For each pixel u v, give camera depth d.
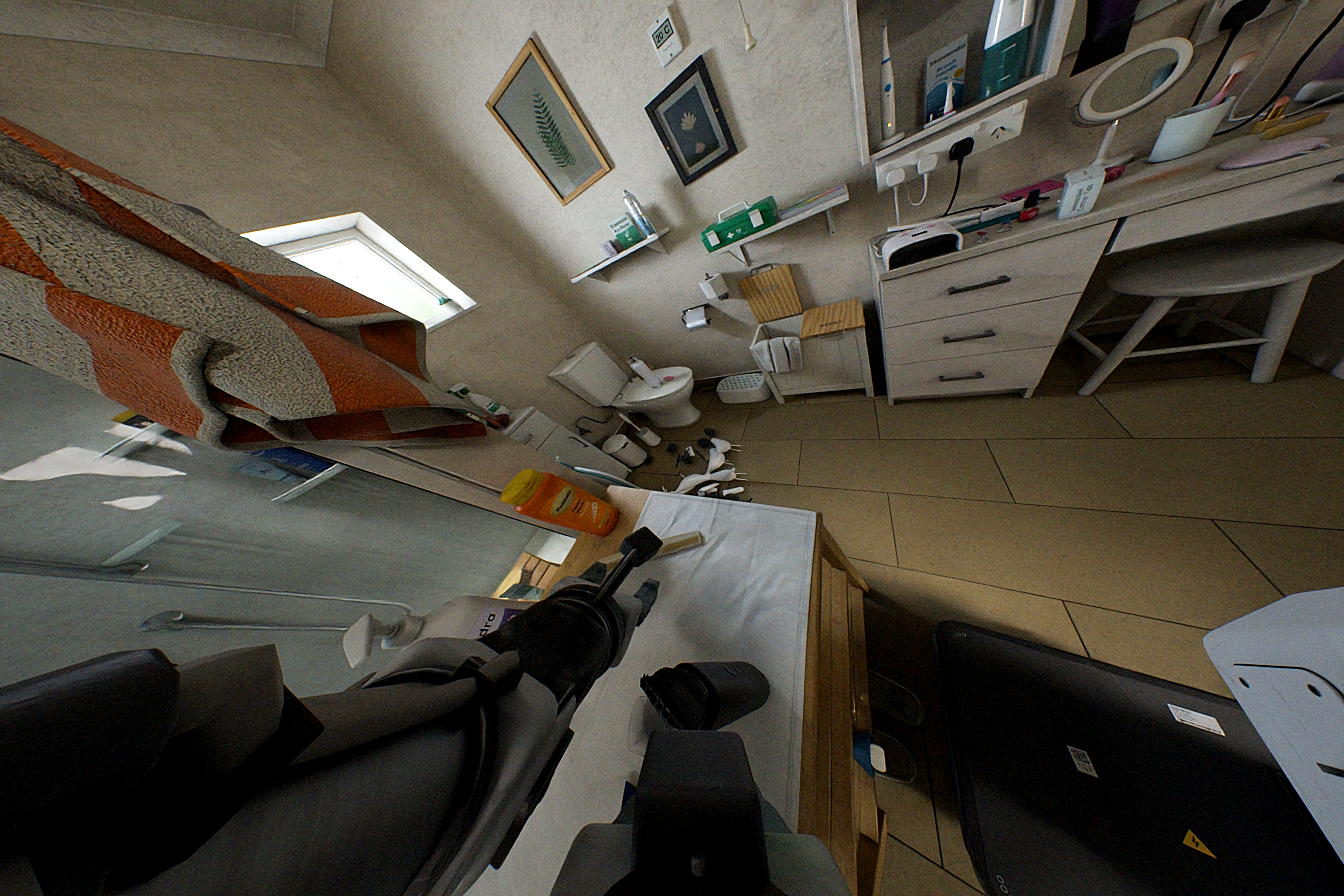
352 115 1.114
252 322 0.227
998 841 0.401
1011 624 0.677
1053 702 0.462
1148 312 0.781
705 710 0.183
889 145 0.738
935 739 0.605
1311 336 0.786
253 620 0.814
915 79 0.729
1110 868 0.361
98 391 0.224
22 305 0.178
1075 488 0.810
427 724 0.064
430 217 1.282
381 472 0.393
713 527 0.426
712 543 0.407
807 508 1.101
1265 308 0.868
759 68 0.788
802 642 0.285
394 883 0.050
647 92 0.888
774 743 0.244
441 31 0.897
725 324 1.590
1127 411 0.895
